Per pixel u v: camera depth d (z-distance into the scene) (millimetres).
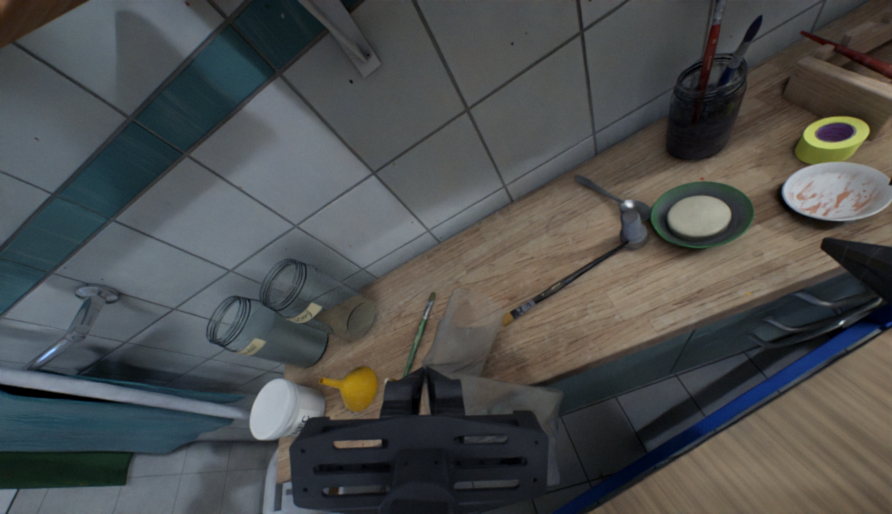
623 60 384
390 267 593
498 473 181
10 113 285
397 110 366
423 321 496
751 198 360
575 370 378
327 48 303
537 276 445
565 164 494
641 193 427
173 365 680
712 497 350
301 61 307
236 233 448
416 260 577
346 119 360
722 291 333
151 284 484
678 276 360
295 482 175
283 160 380
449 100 371
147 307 522
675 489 367
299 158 383
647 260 384
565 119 430
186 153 349
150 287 489
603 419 1033
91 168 336
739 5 365
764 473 340
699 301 339
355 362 536
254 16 273
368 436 174
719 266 345
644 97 432
